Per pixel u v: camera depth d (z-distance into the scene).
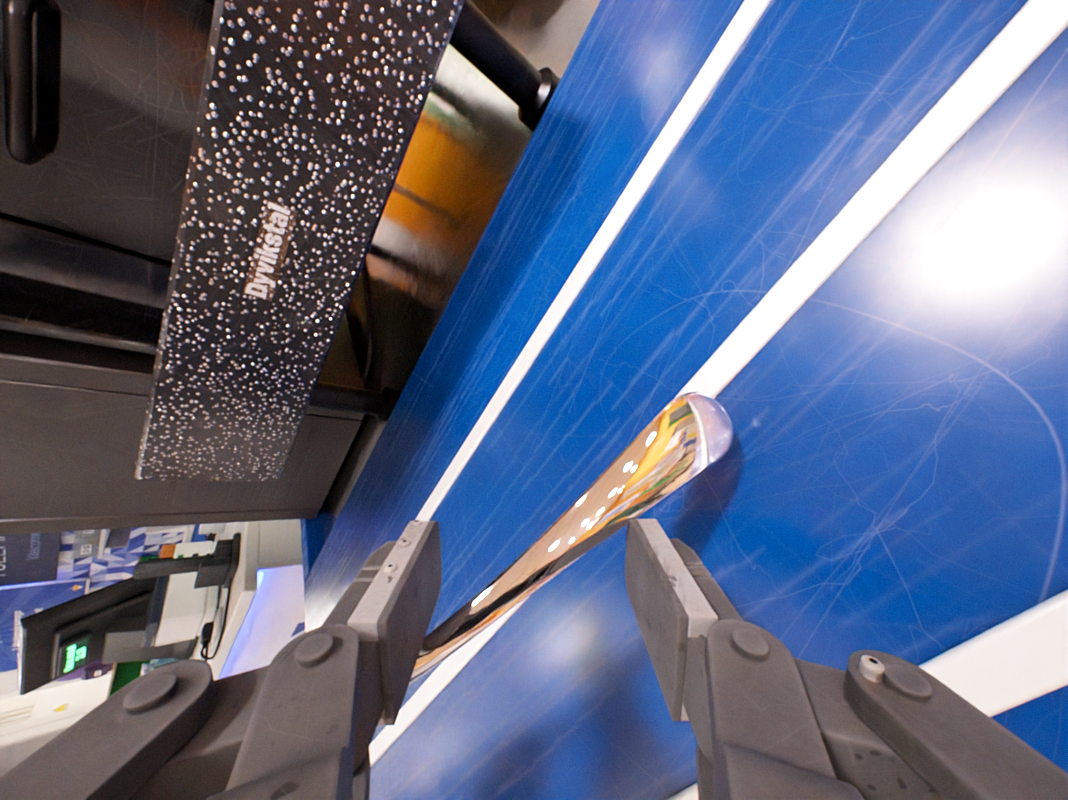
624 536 0.152
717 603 0.075
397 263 0.454
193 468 0.242
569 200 0.211
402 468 0.309
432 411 0.287
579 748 0.151
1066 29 0.090
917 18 0.111
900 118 0.110
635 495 0.102
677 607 0.069
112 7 0.219
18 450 0.296
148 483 0.359
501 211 0.261
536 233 0.228
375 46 0.158
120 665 3.572
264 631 1.064
